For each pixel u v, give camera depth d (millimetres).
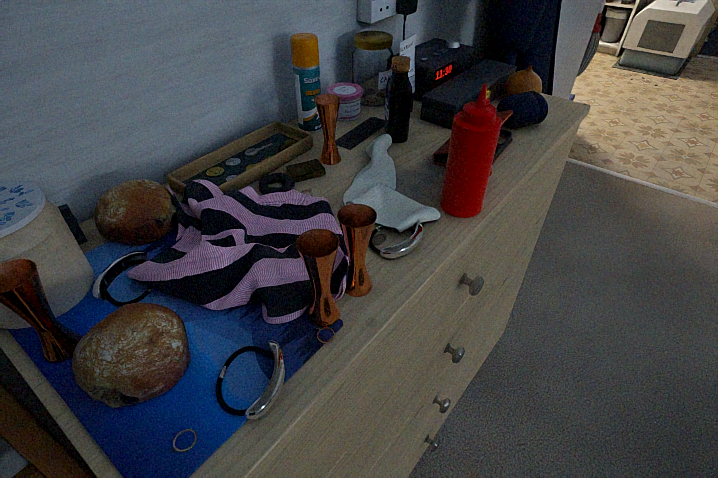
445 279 611
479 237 663
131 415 396
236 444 379
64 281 472
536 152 756
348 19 871
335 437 518
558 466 1141
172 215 577
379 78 862
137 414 396
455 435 1201
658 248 1776
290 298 471
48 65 512
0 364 614
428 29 1117
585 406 1265
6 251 417
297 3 756
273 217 615
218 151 716
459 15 1212
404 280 526
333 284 507
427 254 560
